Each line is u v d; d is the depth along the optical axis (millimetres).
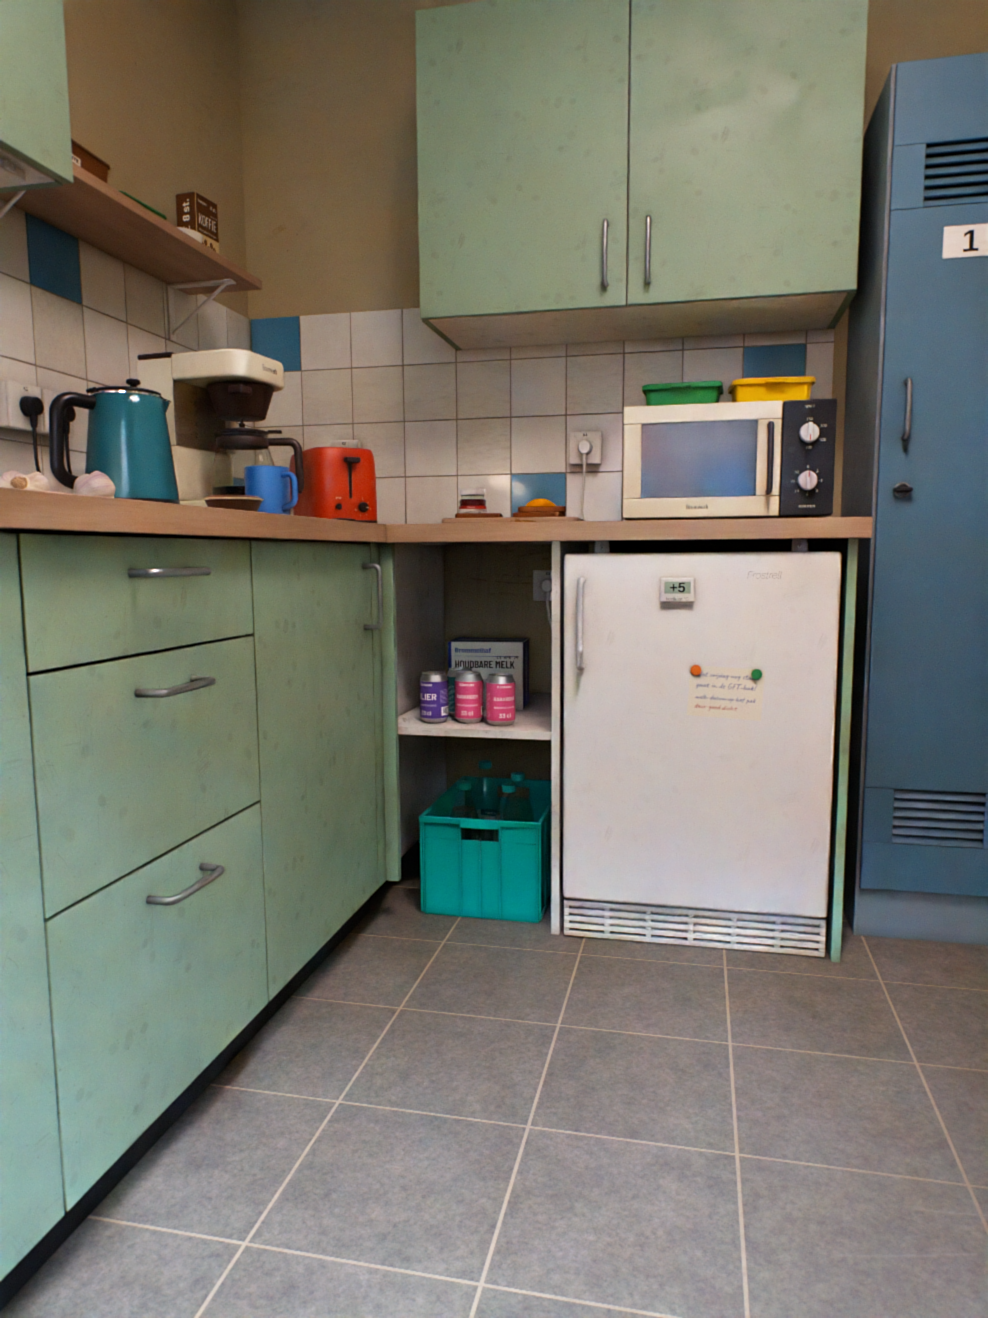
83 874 1044
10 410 1661
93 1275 1071
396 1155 1281
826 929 1953
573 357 2415
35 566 958
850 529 1742
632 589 1870
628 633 1882
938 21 2145
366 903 2141
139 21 2081
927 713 1905
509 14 2023
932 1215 1159
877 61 2183
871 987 1768
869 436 1943
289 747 1568
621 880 1950
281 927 1552
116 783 1100
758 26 1917
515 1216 1162
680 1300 1029
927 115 1772
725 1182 1222
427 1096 1421
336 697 1768
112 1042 1103
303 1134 1329
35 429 1700
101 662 1080
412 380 2518
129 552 1116
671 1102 1401
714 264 1993
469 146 2076
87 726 1046
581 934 2003
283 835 1552
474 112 2065
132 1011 1142
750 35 1922
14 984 941
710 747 1874
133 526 1075
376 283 2515
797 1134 1322
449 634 2592
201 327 2351
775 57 1917
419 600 2349
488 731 2012
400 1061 1520
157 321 2161
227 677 1356
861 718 1967
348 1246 1113
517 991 1762
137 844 1145
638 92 1984
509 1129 1338
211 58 2386
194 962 1282
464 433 2504
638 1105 1394
